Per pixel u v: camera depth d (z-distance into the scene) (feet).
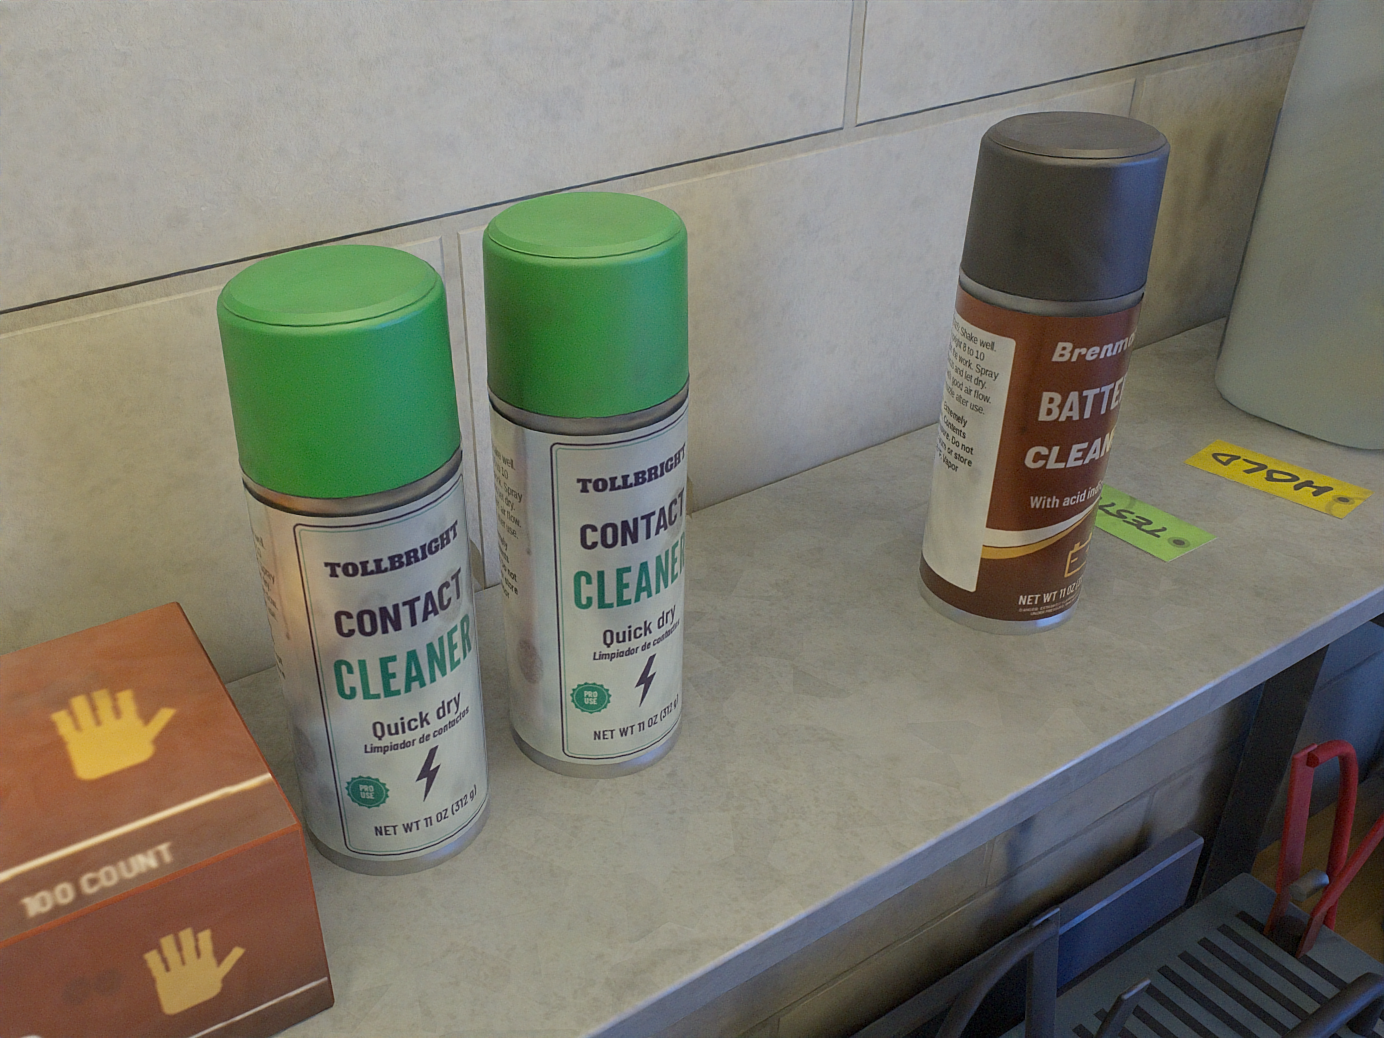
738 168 1.771
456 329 1.639
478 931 1.297
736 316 1.888
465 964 1.262
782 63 1.734
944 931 3.126
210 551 1.587
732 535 1.939
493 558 1.838
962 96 1.942
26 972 1.022
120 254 1.373
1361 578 1.771
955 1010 2.127
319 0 1.371
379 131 1.470
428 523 1.179
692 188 1.744
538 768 1.505
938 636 1.696
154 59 1.308
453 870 1.371
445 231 1.570
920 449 2.152
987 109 1.983
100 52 1.278
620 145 1.652
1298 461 2.062
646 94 1.640
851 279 1.983
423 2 1.432
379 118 1.463
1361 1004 2.330
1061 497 1.585
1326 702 3.832
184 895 1.069
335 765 1.298
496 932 1.295
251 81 1.369
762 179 1.803
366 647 1.212
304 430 1.097
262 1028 1.186
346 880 1.365
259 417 1.112
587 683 1.414
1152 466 2.068
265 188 1.427
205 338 1.465
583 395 1.234
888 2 1.787
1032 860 3.218
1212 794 3.665
